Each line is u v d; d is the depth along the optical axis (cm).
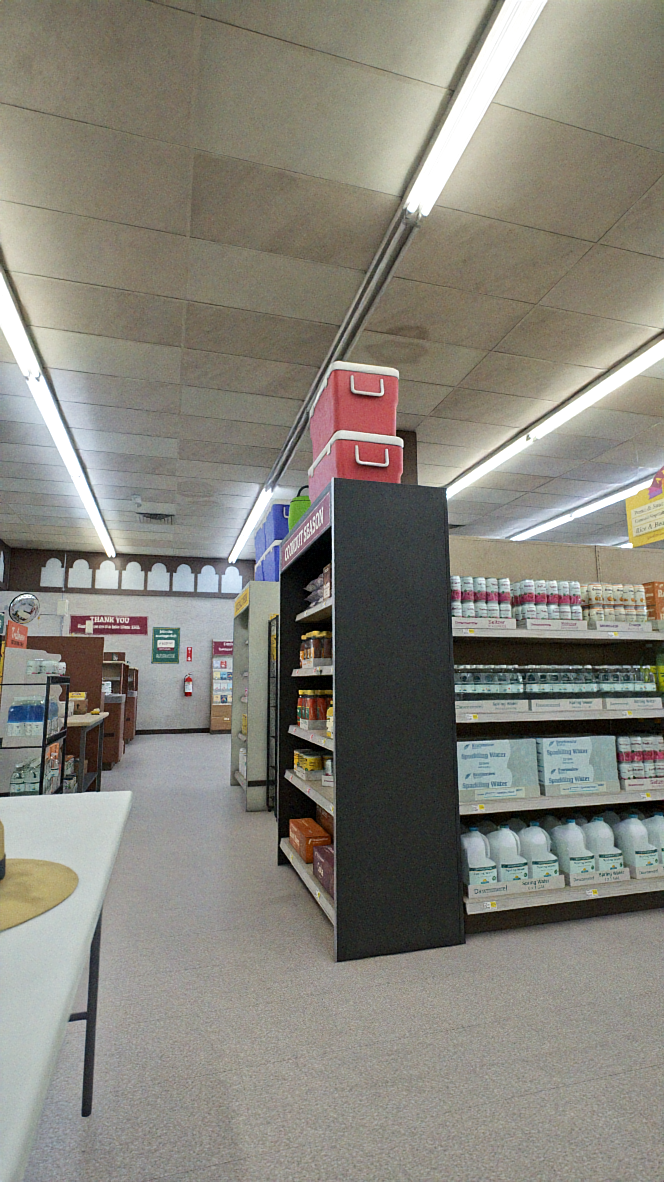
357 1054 163.2
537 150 294.3
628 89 264.1
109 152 294.1
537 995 193.2
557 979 203.4
